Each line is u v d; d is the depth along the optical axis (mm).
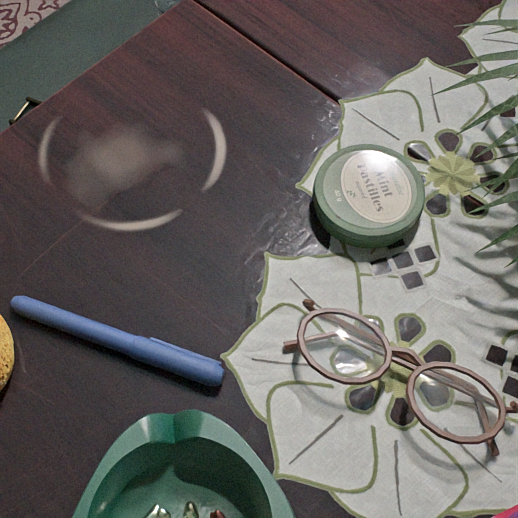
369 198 503
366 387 465
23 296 481
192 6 607
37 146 545
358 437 451
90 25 836
